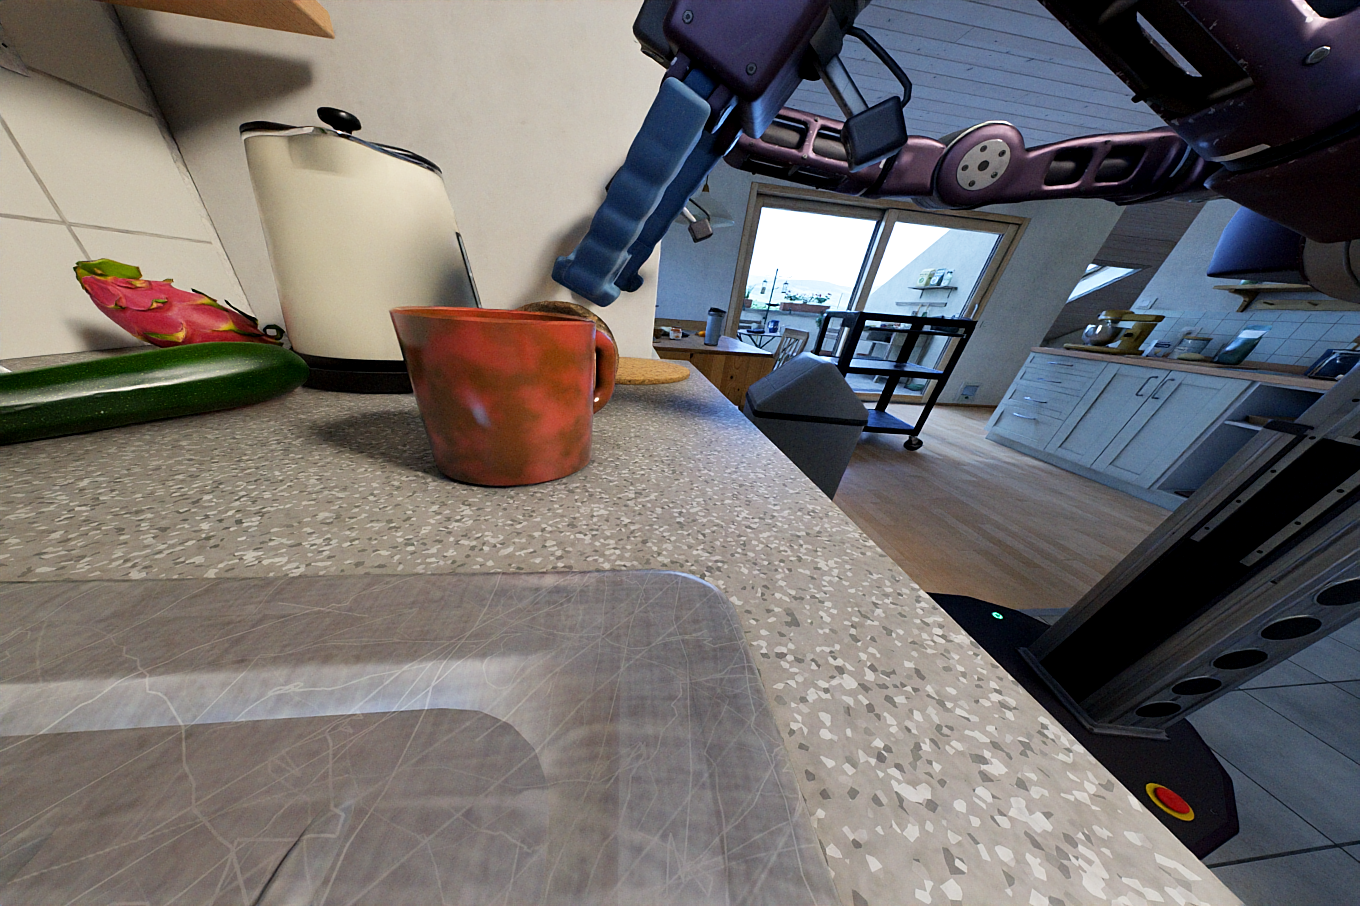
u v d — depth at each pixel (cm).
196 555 12.8
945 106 216.7
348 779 7.7
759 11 14.4
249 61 43.1
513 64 45.4
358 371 31.1
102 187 39.1
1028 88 194.6
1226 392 185.6
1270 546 49.3
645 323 63.3
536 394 16.5
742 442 27.8
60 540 13.0
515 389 16.0
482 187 51.4
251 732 8.4
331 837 6.8
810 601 13.0
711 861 6.6
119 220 40.5
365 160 26.3
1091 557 157.7
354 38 43.0
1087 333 258.2
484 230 54.0
